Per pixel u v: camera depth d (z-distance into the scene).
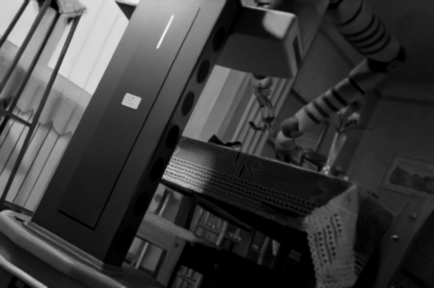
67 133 3.138
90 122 1.395
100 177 1.326
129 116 1.349
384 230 1.508
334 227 1.400
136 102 1.354
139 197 1.301
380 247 1.349
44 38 2.827
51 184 1.383
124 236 1.302
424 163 4.896
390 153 5.128
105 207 1.296
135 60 1.398
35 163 3.040
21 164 2.985
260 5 2.010
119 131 1.347
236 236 3.417
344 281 1.308
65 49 2.658
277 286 1.475
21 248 1.283
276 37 1.359
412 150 5.016
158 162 1.327
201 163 1.741
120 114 1.362
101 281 1.198
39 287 1.212
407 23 4.340
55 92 3.022
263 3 1.997
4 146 2.900
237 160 1.650
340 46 4.860
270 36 1.367
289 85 4.204
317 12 1.507
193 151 1.789
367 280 1.338
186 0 1.395
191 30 1.359
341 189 1.400
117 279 1.251
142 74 1.374
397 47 1.702
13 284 1.259
